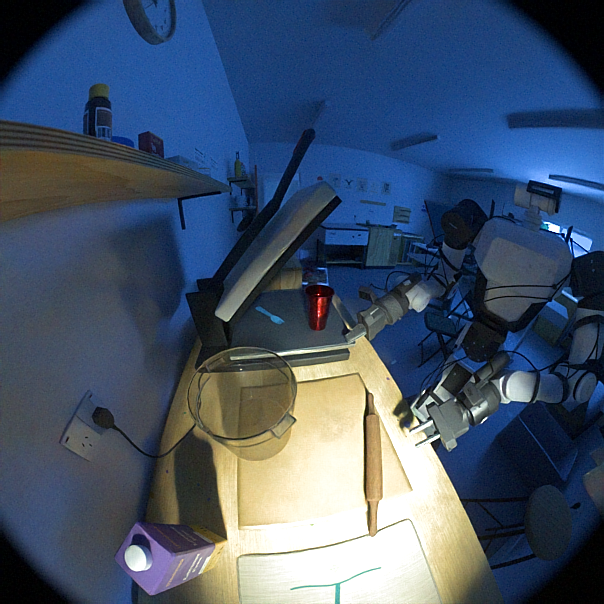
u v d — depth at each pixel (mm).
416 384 1391
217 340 620
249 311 690
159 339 486
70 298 183
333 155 3191
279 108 1587
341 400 506
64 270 167
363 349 693
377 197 3780
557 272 167
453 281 563
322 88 1142
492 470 587
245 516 235
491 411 227
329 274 3618
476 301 422
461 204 404
